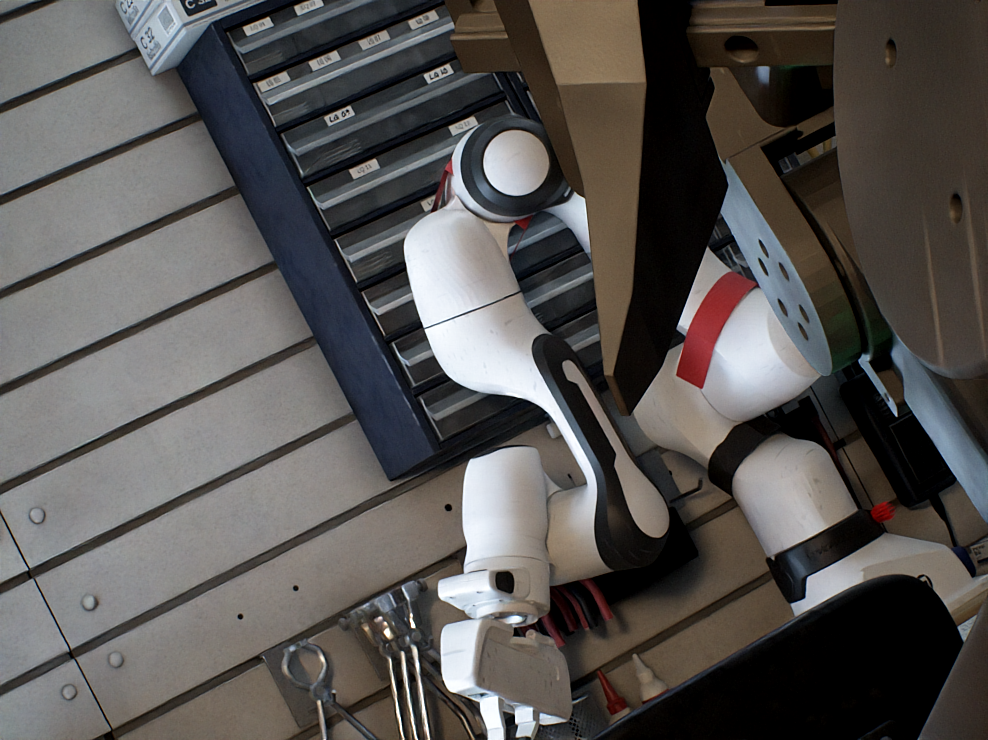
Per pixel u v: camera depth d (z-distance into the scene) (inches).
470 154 106.95
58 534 114.84
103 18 121.63
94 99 120.48
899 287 11.25
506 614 106.19
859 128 11.60
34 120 119.12
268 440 119.64
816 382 131.27
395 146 119.72
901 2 11.08
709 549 126.72
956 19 10.56
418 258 109.00
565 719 108.09
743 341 108.55
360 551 120.00
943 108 10.72
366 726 118.03
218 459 118.51
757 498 110.29
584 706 122.26
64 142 119.42
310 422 120.62
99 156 120.34
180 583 116.41
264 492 118.95
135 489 116.69
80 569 114.83
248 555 117.93
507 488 107.15
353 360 119.07
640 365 16.61
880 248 11.43
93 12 121.52
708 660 125.25
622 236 16.70
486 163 106.60
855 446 131.22
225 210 121.60
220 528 117.75
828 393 131.38
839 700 85.65
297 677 117.29
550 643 109.21
